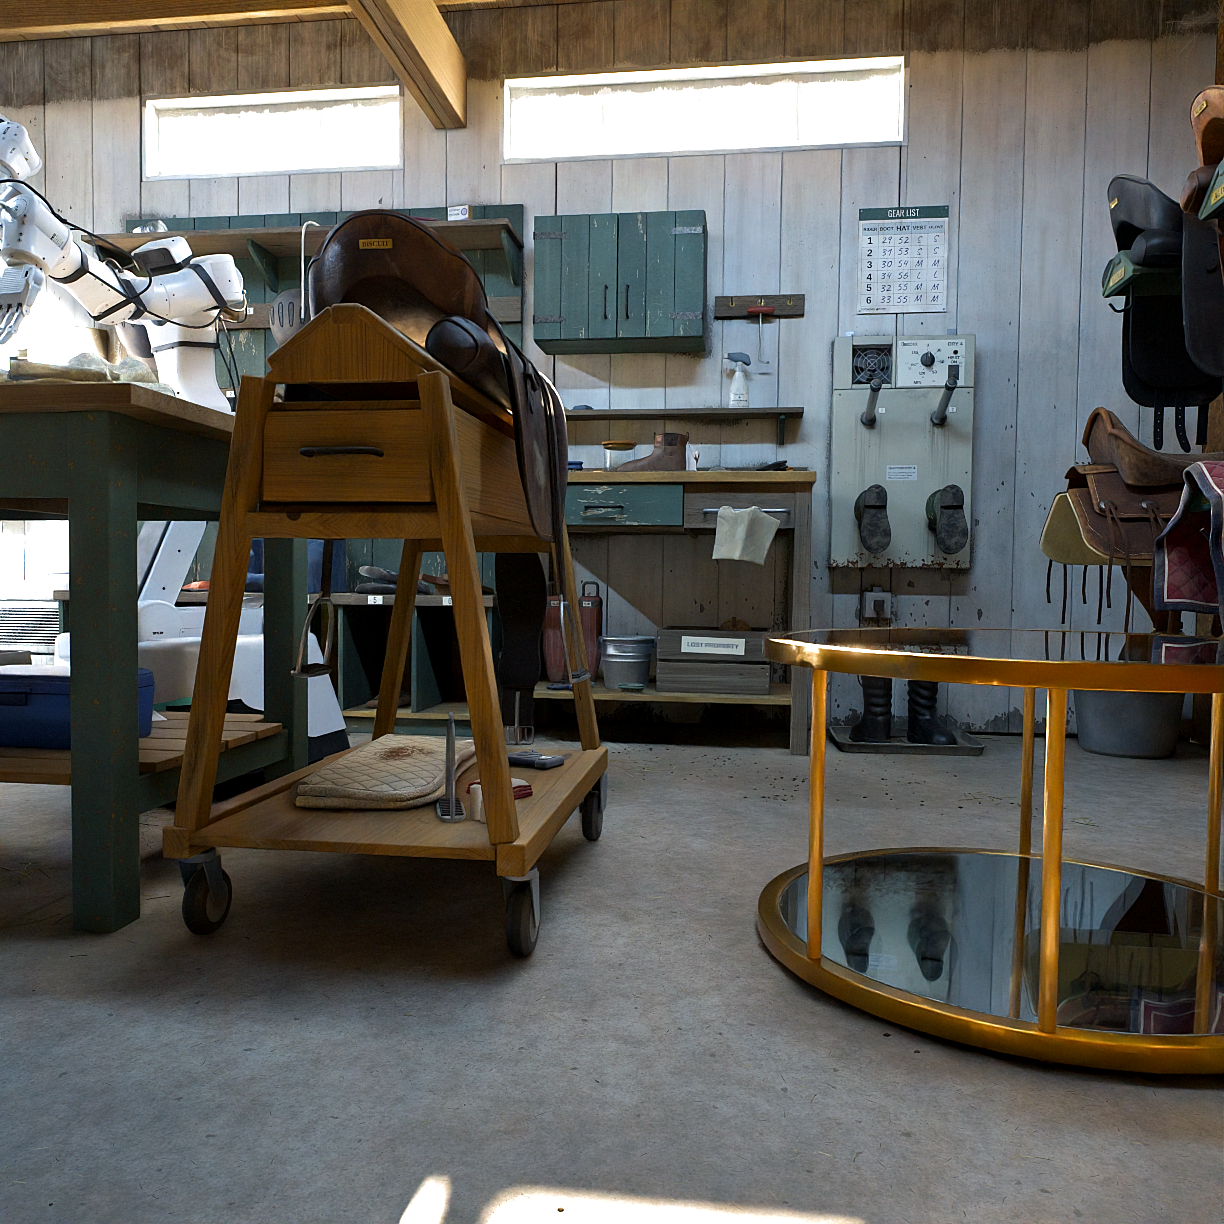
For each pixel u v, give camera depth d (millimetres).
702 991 1296
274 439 1377
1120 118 3335
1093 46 3337
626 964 1384
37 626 3669
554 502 1750
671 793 2487
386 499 1358
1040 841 2066
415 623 3308
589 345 3470
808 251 3491
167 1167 900
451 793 1473
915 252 3434
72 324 3885
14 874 1762
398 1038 1155
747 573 3563
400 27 2975
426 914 1579
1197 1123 992
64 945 1431
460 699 3698
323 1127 967
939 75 3408
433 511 1367
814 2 3455
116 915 1486
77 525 1462
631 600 3625
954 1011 1151
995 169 3395
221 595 1372
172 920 1538
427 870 1814
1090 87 3344
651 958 1407
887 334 3465
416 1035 1163
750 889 1725
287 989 1288
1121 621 3396
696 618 3595
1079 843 2054
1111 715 3058
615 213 3349
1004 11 3372
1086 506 2583
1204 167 2142
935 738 3132
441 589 3434
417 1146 937
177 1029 1172
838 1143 950
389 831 1420
